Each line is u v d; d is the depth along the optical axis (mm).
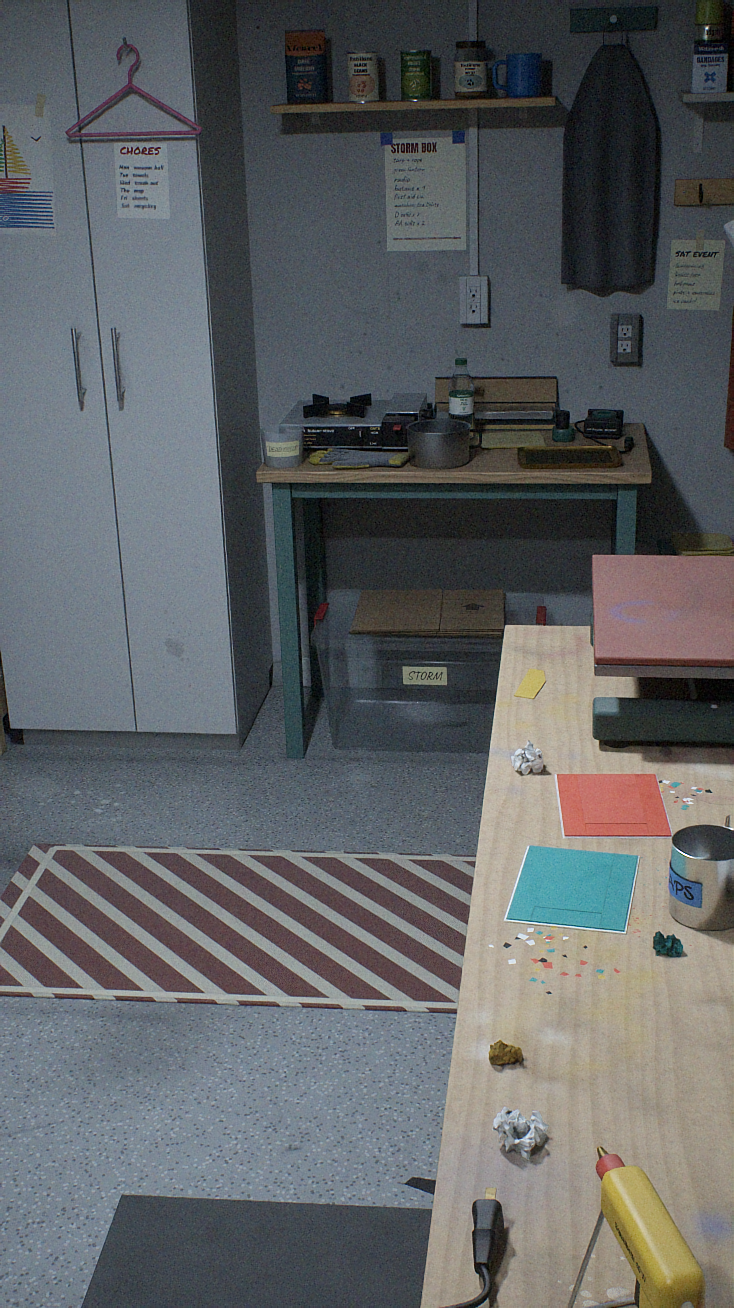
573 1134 1167
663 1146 1152
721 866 1401
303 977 2972
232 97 3696
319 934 3115
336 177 3832
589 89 3642
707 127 3679
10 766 3917
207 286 3486
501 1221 1064
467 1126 1180
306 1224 2345
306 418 3783
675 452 3978
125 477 3664
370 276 3911
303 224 3884
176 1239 2324
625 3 3602
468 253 3859
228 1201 2398
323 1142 2528
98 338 3548
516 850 1583
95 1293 2227
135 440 3627
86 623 3819
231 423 3751
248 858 3419
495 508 4094
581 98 3649
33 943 3117
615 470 3517
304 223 3883
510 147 3753
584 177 3707
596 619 1853
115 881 3341
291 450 3608
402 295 3918
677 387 3915
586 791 1695
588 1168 1132
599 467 3536
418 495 3621
